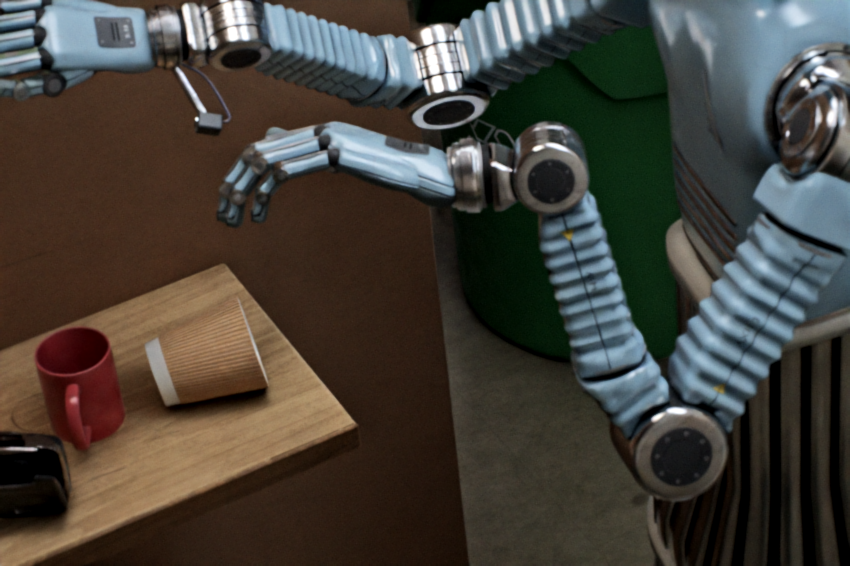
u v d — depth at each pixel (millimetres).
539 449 3879
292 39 2502
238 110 2755
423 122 2672
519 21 2578
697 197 2459
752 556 2609
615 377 2206
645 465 2224
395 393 3103
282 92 2771
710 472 2237
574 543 3708
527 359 4053
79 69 2411
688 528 2692
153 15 2444
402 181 2133
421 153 2151
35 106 2624
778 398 2524
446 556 3308
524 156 2127
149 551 3043
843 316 2444
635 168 3752
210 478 2565
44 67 2393
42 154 2660
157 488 2561
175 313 2788
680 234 2570
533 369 4032
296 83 2563
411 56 2629
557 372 4020
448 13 3721
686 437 2219
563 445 3881
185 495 2550
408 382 3103
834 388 2539
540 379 4010
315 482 3117
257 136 2786
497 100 3741
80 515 2540
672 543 2727
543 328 4000
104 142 2691
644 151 3734
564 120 3704
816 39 2231
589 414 3932
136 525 2530
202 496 2553
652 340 3978
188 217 2800
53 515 2544
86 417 2604
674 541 2717
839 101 2162
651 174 3764
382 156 2143
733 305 2201
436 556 3298
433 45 2639
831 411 2558
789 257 2188
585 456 3856
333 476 3127
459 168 2141
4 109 2607
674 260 2539
